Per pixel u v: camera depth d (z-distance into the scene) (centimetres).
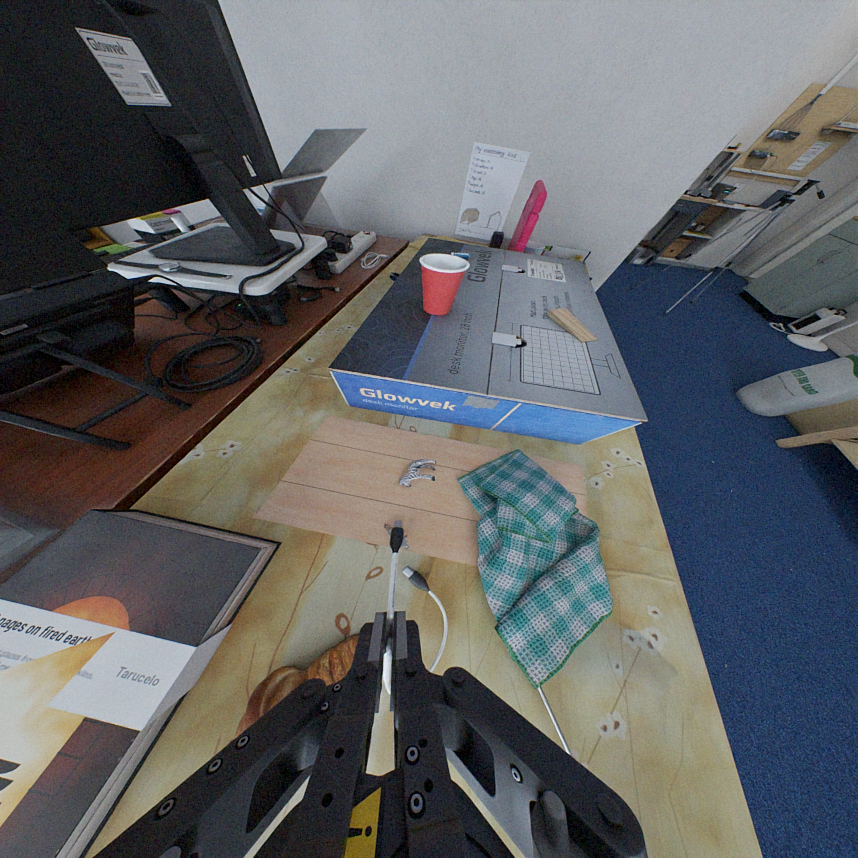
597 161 77.5
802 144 231.0
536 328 42.4
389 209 101.6
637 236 93.7
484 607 27.8
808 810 62.8
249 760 6.2
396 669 9.5
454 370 33.6
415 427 42.2
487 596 27.7
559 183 84.0
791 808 62.8
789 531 109.1
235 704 21.8
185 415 38.4
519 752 6.5
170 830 5.0
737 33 55.1
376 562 29.5
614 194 83.9
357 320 60.1
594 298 52.0
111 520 25.7
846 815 62.9
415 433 41.3
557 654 25.0
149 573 23.3
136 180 33.7
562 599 27.3
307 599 26.7
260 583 27.2
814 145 230.1
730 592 92.0
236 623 25.1
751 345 210.5
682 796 21.0
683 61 59.3
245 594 26.2
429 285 36.3
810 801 63.7
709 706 24.3
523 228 62.7
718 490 118.7
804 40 54.3
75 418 36.4
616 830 5.1
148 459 33.6
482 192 90.3
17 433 34.2
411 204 98.4
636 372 171.3
